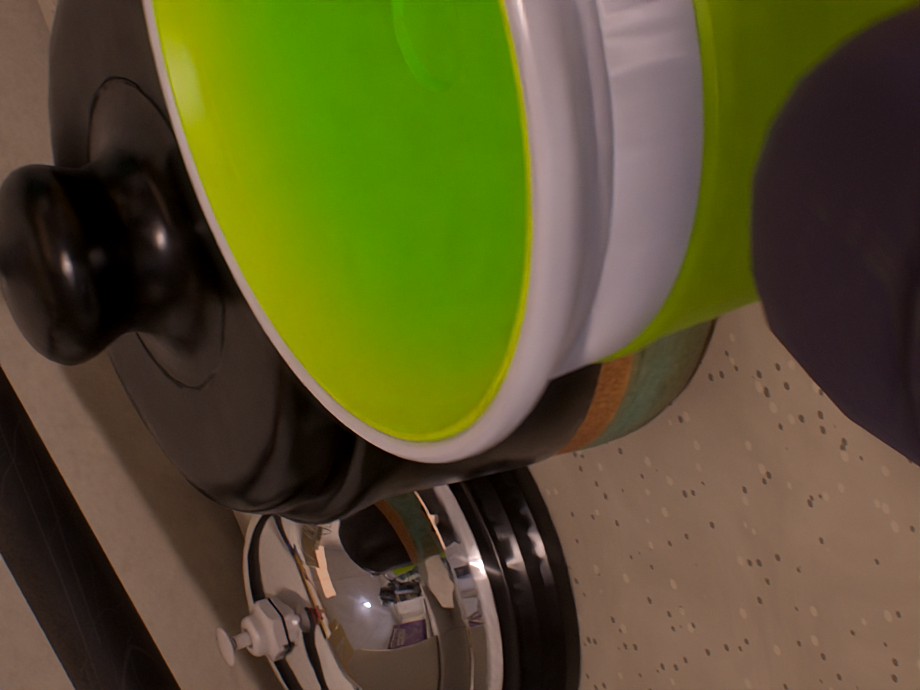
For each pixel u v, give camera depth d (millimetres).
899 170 84
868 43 89
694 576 389
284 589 439
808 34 196
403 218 232
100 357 593
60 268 330
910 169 83
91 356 342
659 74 189
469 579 431
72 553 500
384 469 337
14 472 502
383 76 229
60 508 503
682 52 190
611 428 364
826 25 197
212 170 246
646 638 411
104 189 339
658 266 201
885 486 333
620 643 420
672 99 190
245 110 245
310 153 242
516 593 429
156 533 586
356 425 228
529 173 183
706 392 368
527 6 177
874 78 87
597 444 373
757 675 380
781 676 374
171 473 592
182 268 338
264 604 445
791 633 367
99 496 583
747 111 196
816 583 356
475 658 435
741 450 364
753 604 375
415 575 428
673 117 191
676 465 384
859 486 338
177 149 333
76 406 587
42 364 587
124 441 589
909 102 85
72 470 582
